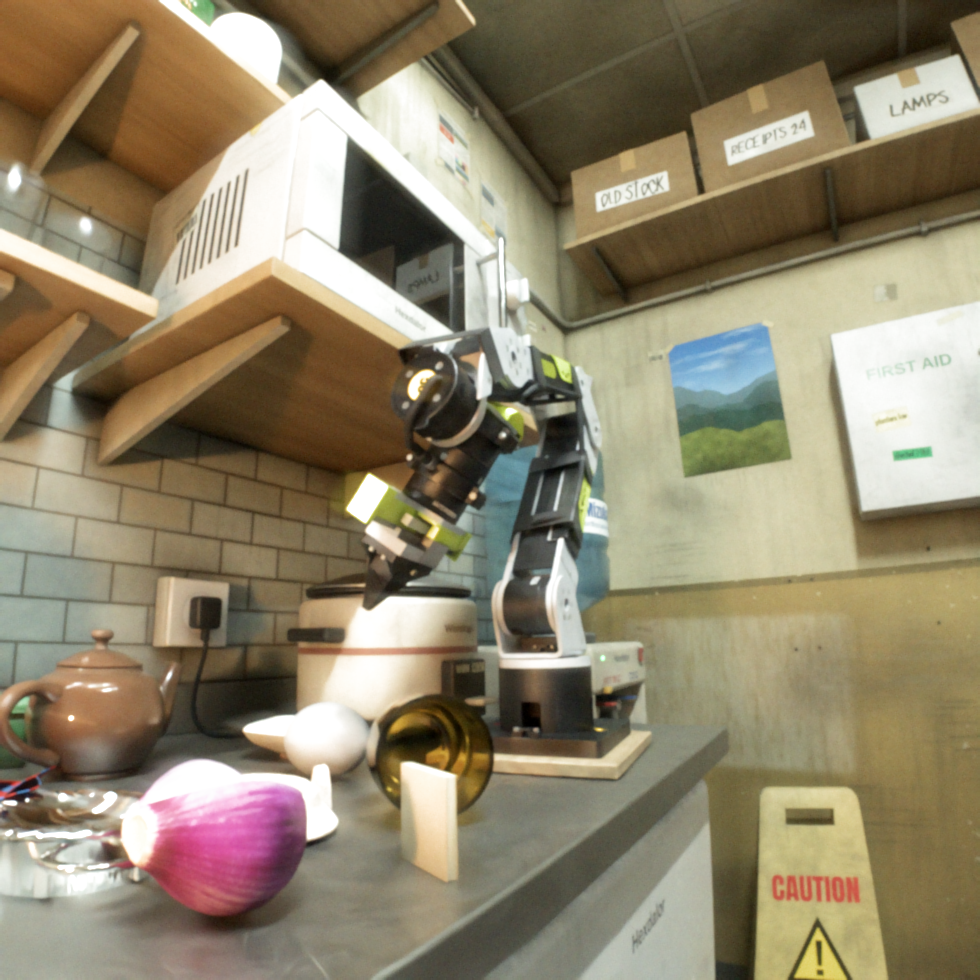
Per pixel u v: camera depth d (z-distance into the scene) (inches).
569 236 83.58
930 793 49.68
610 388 75.70
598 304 78.95
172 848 8.18
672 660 65.21
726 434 66.67
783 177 56.55
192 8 26.30
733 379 67.36
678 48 63.78
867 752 53.30
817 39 61.40
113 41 22.14
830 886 44.01
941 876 47.61
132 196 29.89
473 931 9.27
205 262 24.71
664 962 18.97
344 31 41.38
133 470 28.41
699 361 69.95
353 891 10.30
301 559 36.87
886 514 54.23
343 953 8.03
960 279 56.05
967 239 56.17
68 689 17.57
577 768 18.92
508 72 67.32
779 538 61.64
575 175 70.40
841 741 54.73
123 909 8.98
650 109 72.58
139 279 29.84
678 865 21.43
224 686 30.34
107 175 28.72
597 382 76.86
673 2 58.25
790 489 61.94
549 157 80.88
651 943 18.12
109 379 25.22
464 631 29.02
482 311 31.69
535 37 62.77
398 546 19.07
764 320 66.57
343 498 40.80
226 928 8.63
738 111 61.60
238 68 24.34
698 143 63.76
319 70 44.44
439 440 19.11
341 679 26.42
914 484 50.69
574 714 21.65
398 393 18.54
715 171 62.01
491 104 69.06
